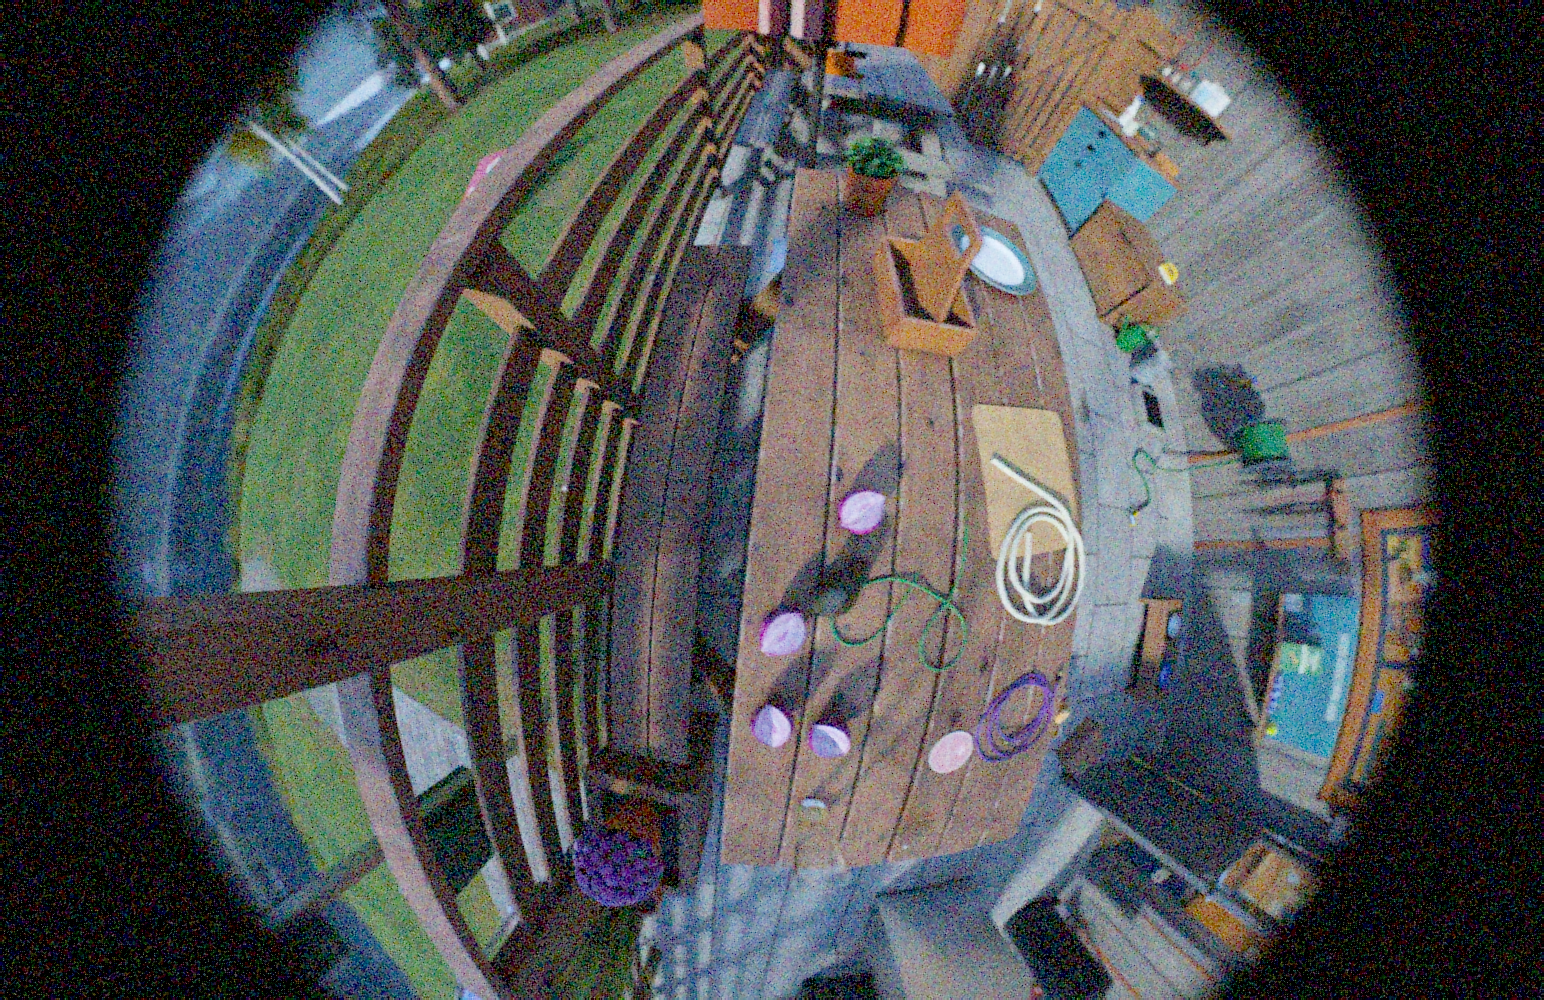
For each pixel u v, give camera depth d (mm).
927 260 440
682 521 795
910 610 472
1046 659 459
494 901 883
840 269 547
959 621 470
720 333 857
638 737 724
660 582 777
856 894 1001
